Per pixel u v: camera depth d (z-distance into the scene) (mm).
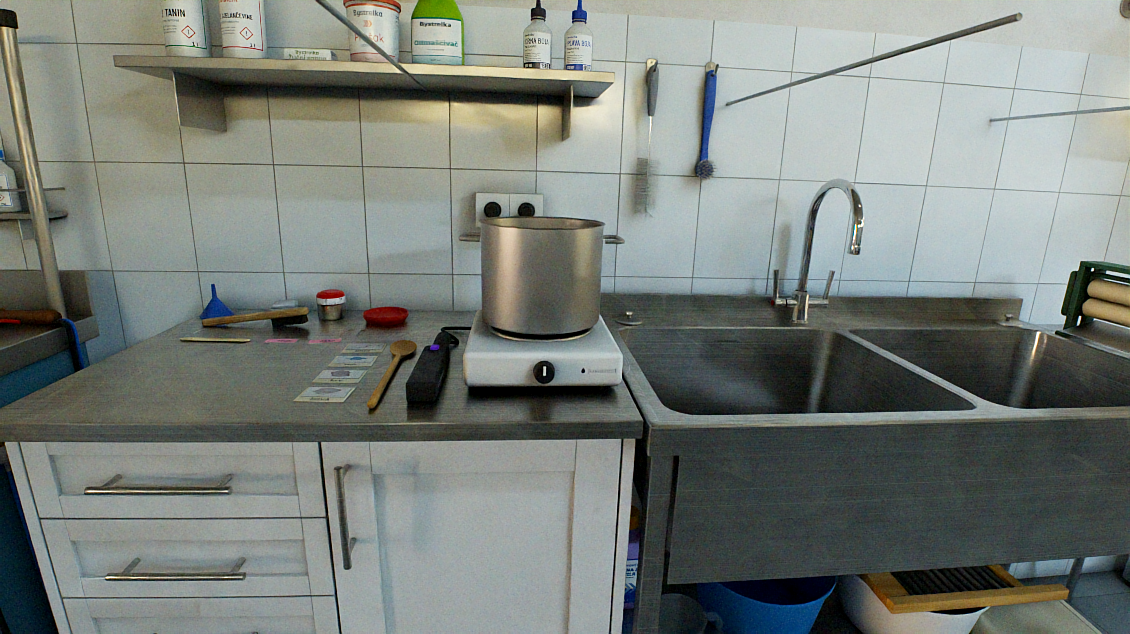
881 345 1361
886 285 1432
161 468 785
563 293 868
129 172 1200
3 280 1129
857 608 1277
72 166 1186
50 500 774
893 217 1386
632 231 1336
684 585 1431
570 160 1280
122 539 800
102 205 1212
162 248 1249
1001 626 1276
